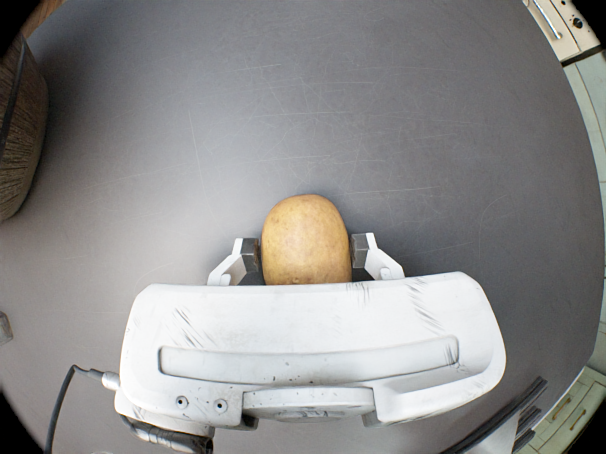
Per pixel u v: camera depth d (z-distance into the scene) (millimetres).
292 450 235
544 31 437
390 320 112
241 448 229
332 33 214
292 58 212
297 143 217
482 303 109
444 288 123
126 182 202
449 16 226
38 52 166
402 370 95
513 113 241
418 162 229
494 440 237
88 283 202
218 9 199
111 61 190
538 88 247
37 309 192
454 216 236
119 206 203
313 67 214
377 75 221
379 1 216
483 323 100
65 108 186
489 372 77
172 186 208
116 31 186
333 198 223
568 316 282
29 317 190
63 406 198
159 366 96
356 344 105
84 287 201
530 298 260
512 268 251
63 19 167
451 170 234
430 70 226
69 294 199
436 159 231
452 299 117
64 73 180
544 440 448
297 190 219
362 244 164
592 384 464
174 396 84
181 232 211
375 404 83
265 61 209
